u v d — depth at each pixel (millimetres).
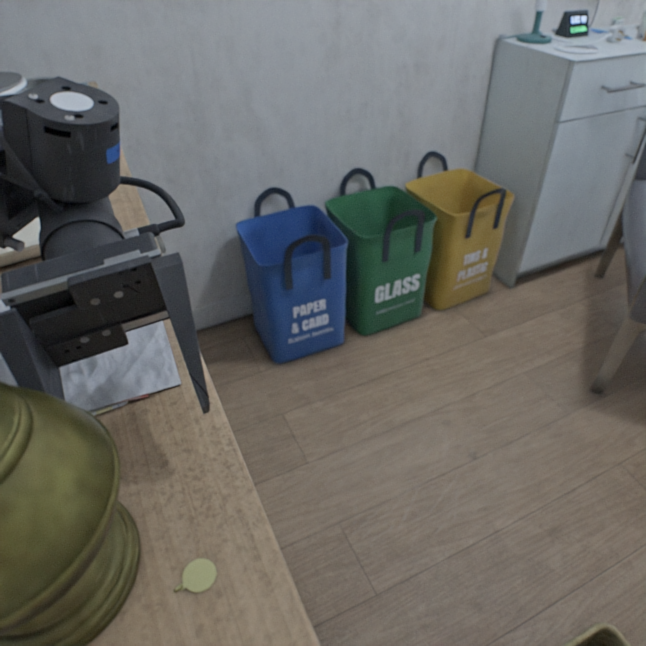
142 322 361
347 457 1342
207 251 1596
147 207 1424
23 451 205
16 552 193
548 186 1605
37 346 310
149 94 1247
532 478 1273
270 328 1524
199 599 276
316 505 1238
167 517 314
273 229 1607
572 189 1666
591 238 1893
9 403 212
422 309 1810
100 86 1188
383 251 1489
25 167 319
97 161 326
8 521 192
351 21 1349
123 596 273
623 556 1107
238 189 1513
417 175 1729
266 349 1675
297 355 1625
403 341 1684
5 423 203
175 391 397
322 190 1643
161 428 369
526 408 1448
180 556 295
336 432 1407
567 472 1281
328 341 1639
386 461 1329
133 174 1351
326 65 1396
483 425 1408
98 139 316
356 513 1218
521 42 1516
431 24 1451
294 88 1397
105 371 410
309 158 1552
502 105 1642
